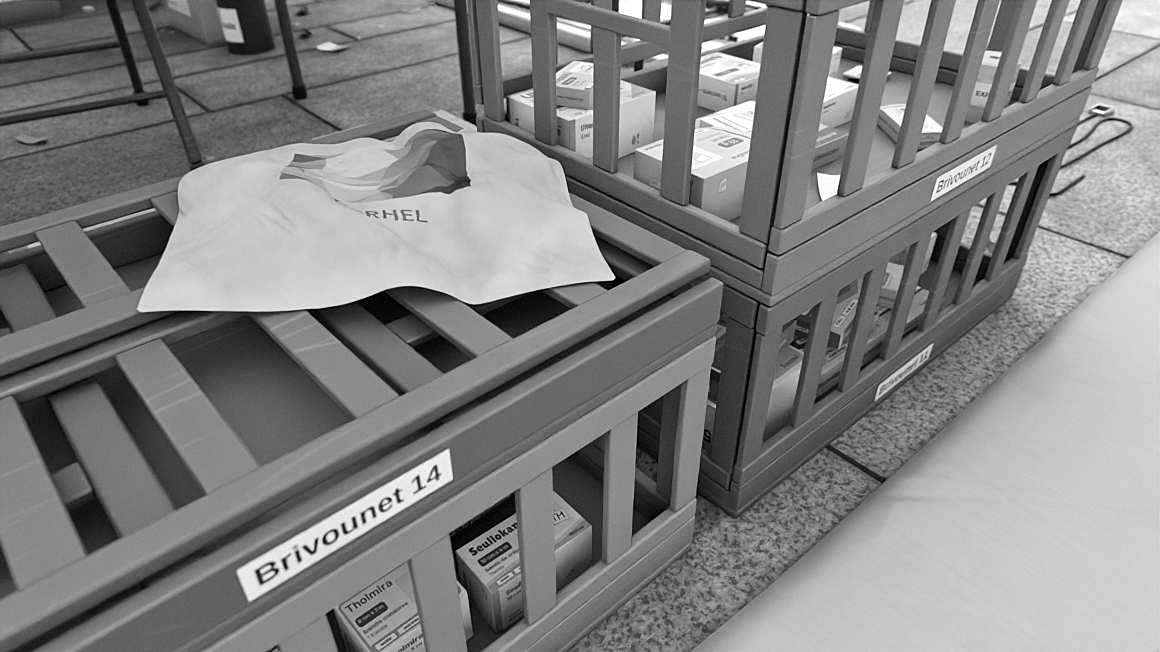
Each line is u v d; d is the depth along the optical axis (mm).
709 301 555
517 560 638
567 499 764
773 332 638
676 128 617
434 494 441
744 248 608
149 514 389
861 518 742
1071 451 802
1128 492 757
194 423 420
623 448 566
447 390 439
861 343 779
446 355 546
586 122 771
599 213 621
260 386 519
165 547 351
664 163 642
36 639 335
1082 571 682
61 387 459
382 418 420
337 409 500
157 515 388
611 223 607
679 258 558
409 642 584
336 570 413
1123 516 732
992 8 647
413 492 426
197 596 356
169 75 1370
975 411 866
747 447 703
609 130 679
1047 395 880
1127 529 720
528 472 493
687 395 598
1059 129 896
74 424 444
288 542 379
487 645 635
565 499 764
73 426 442
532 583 560
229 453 401
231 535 417
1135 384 890
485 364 458
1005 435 828
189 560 366
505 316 585
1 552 408
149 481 407
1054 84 839
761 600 665
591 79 794
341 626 600
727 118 812
